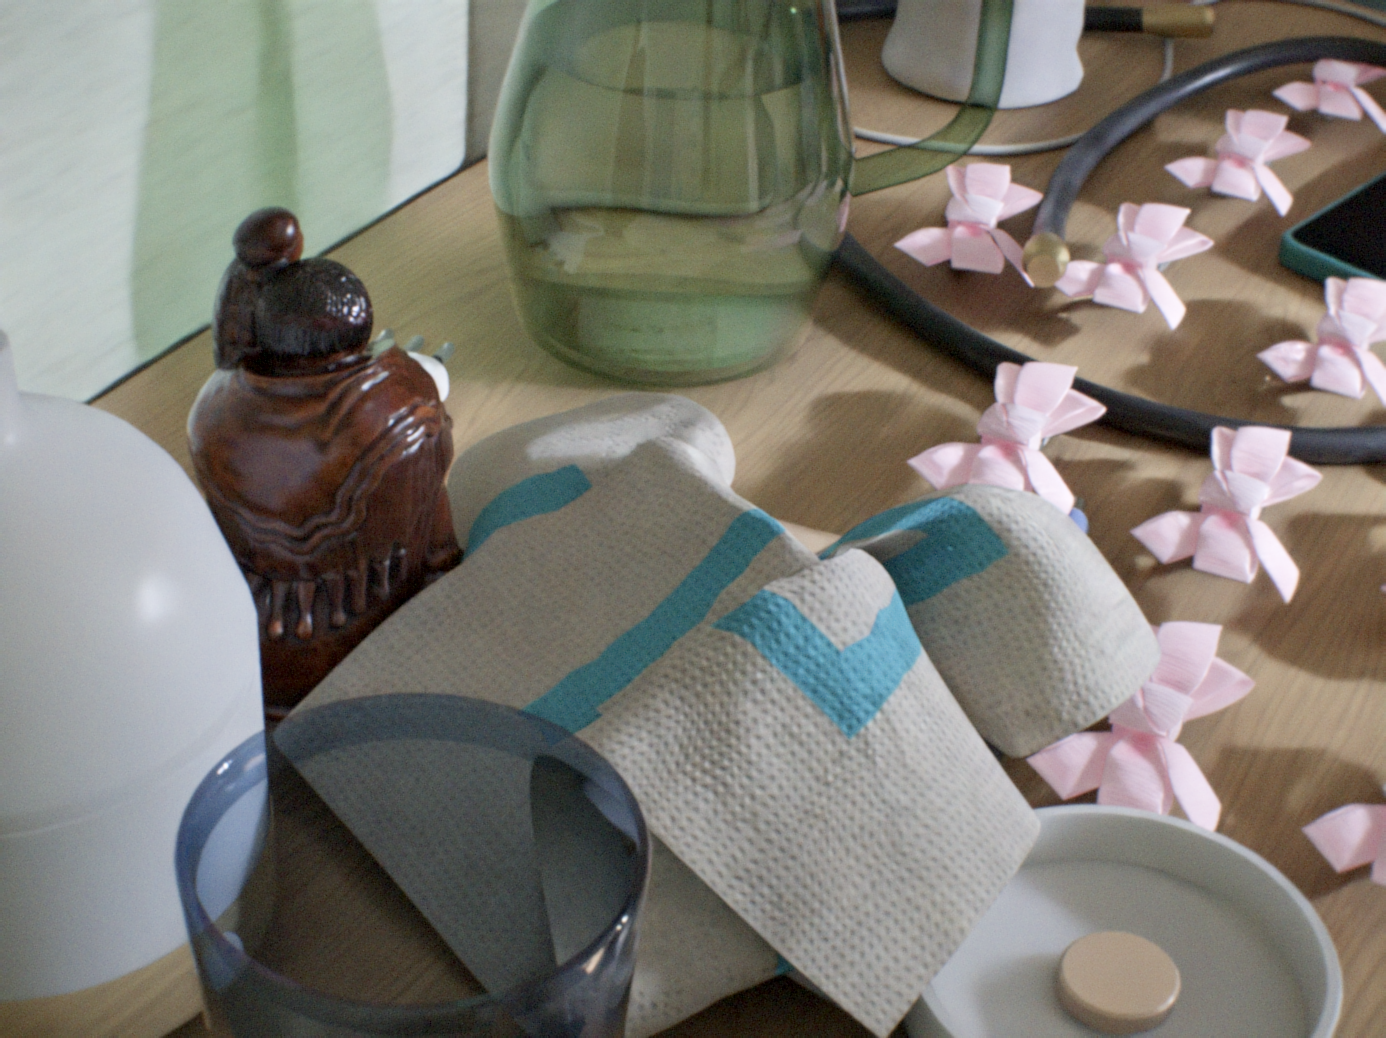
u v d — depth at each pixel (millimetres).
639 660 488
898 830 453
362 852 493
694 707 453
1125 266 704
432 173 757
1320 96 823
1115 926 476
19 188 585
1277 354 663
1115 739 517
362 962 466
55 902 405
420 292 695
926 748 465
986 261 697
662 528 515
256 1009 453
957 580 511
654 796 444
